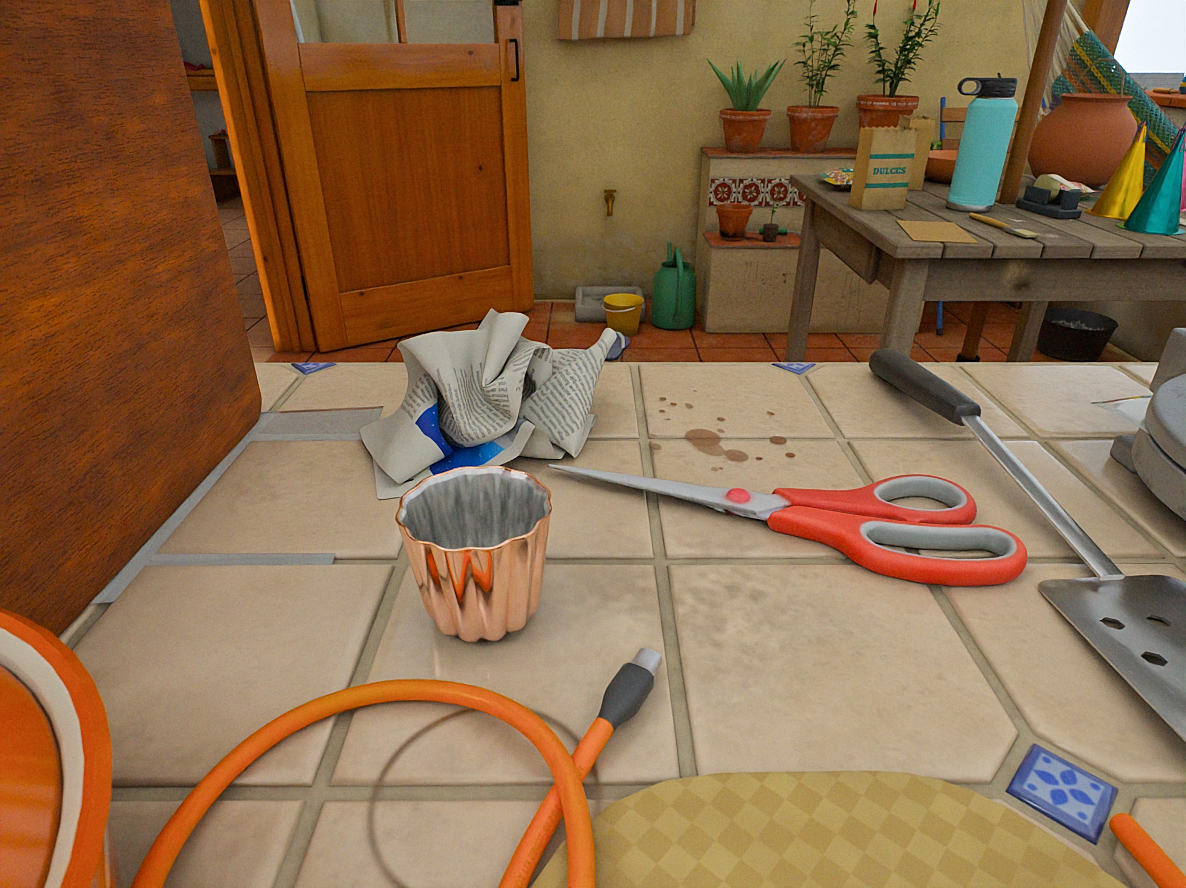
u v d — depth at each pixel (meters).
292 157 2.479
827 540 0.319
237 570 0.306
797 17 2.884
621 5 2.785
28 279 0.255
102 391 0.293
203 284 0.365
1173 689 0.241
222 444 0.385
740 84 2.804
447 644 0.269
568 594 0.293
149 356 0.323
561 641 0.270
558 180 3.168
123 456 0.306
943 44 2.932
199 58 5.387
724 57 2.949
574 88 2.999
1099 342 2.704
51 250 0.265
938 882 0.186
